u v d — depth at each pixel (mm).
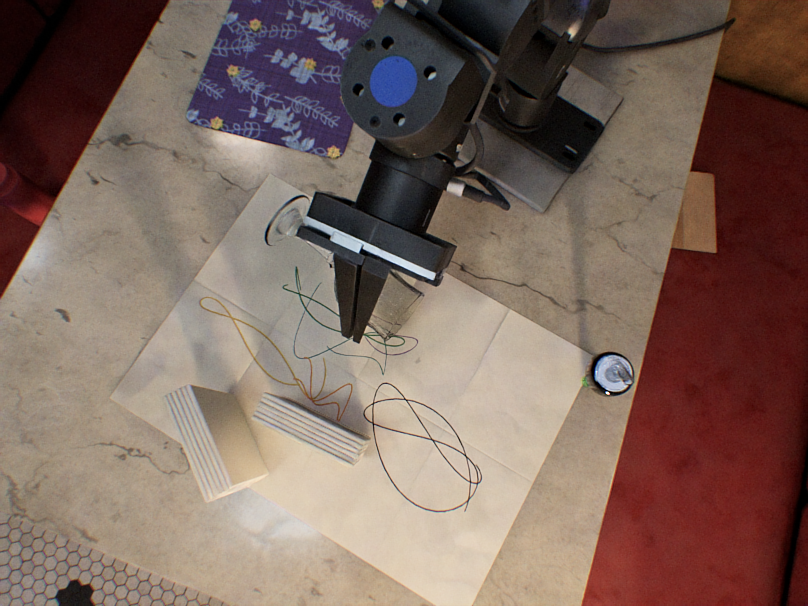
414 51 276
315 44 652
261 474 502
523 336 573
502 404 555
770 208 930
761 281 897
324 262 587
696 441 831
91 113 940
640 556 789
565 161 603
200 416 422
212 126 621
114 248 585
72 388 548
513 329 574
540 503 533
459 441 545
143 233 590
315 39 654
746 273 900
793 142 963
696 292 890
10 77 915
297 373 557
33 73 957
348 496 529
